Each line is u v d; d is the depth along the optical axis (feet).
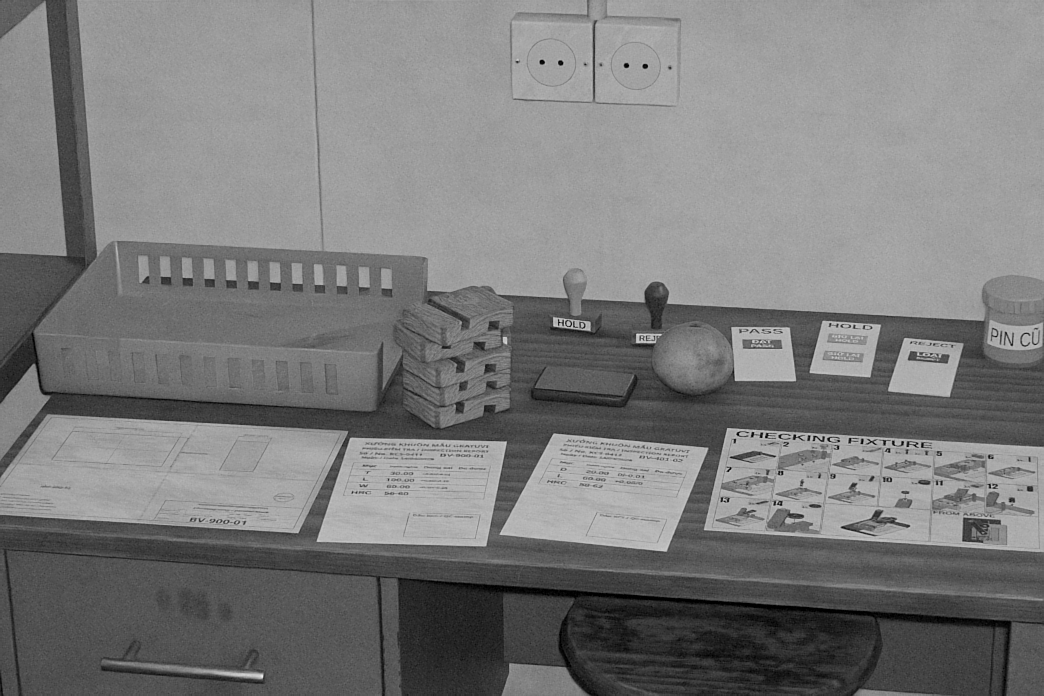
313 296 9.111
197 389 8.406
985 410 8.310
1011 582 7.274
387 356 8.719
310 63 9.030
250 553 7.550
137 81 9.162
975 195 8.821
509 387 8.340
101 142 9.277
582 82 8.769
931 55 8.656
